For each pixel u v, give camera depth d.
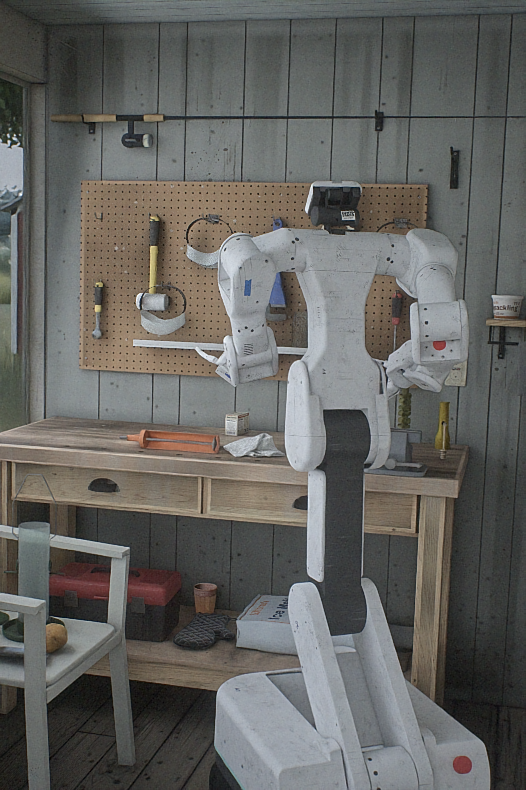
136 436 3.113
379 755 2.263
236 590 3.630
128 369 3.608
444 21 3.249
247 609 3.316
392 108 3.317
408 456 2.837
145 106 3.512
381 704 2.411
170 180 3.520
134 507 3.094
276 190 3.413
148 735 3.152
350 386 2.441
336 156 3.377
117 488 3.097
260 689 2.593
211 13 3.322
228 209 3.459
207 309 3.515
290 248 2.386
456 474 2.876
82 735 3.138
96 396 3.674
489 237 3.290
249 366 2.598
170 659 3.125
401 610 3.496
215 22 3.423
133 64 3.506
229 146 3.458
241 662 3.115
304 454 2.396
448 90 3.270
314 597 2.444
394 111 3.317
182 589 3.679
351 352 2.442
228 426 3.409
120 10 3.321
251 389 3.535
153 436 3.138
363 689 2.472
